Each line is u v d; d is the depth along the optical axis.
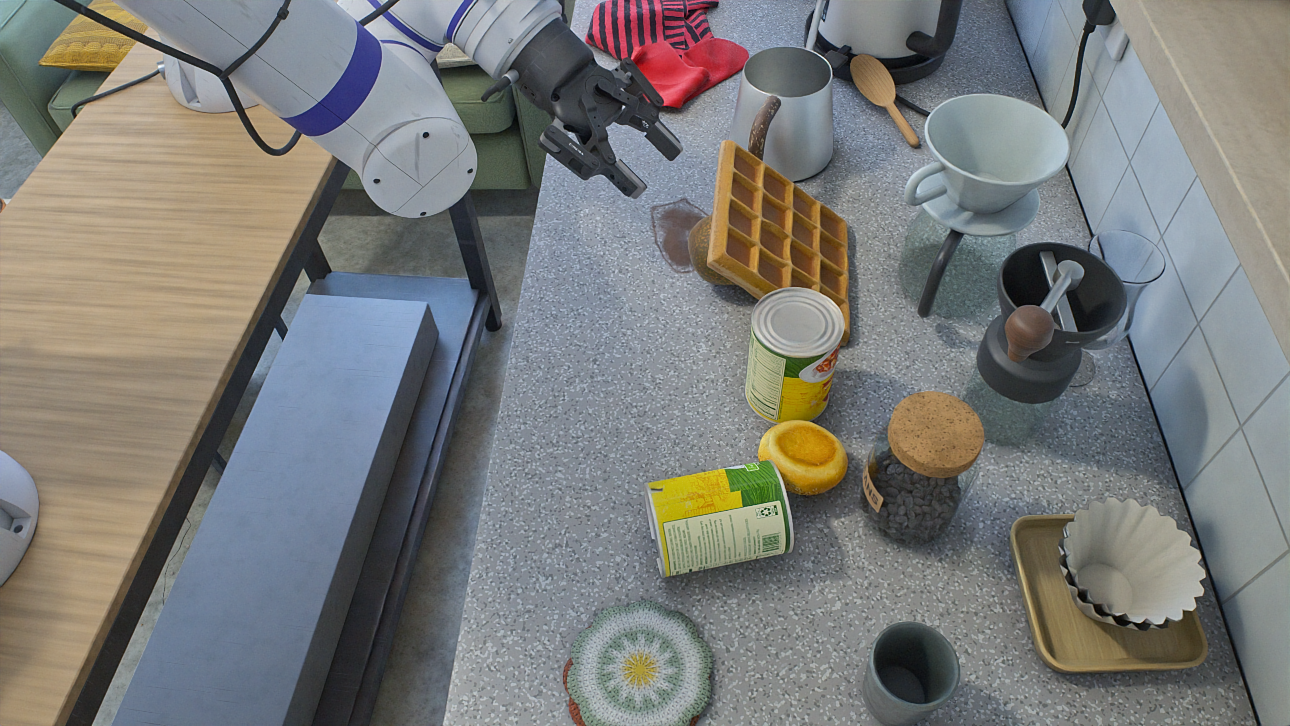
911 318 0.848
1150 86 0.785
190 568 1.426
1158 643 0.643
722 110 1.056
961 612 0.670
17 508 0.808
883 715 0.604
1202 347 0.697
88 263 1.045
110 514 0.833
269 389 1.644
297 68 0.629
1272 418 0.606
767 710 0.633
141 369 0.940
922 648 0.610
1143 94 0.798
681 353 0.835
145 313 0.990
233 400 0.959
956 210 0.766
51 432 0.895
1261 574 0.613
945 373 0.807
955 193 0.750
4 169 2.490
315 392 1.634
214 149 1.166
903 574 0.691
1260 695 0.608
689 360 0.829
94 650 0.758
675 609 0.683
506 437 0.786
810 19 1.130
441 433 1.701
